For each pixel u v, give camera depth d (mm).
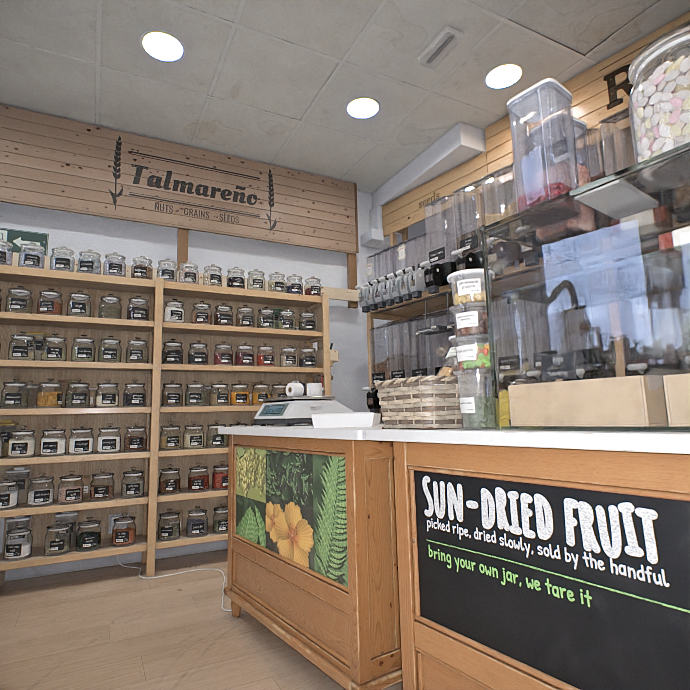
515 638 1004
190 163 3398
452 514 1165
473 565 1104
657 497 798
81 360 2756
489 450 1073
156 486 2790
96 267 2881
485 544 1081
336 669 1438
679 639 765
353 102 2993
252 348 3506
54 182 2986
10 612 2245
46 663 1760
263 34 2447
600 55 2652
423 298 3277
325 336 3427
